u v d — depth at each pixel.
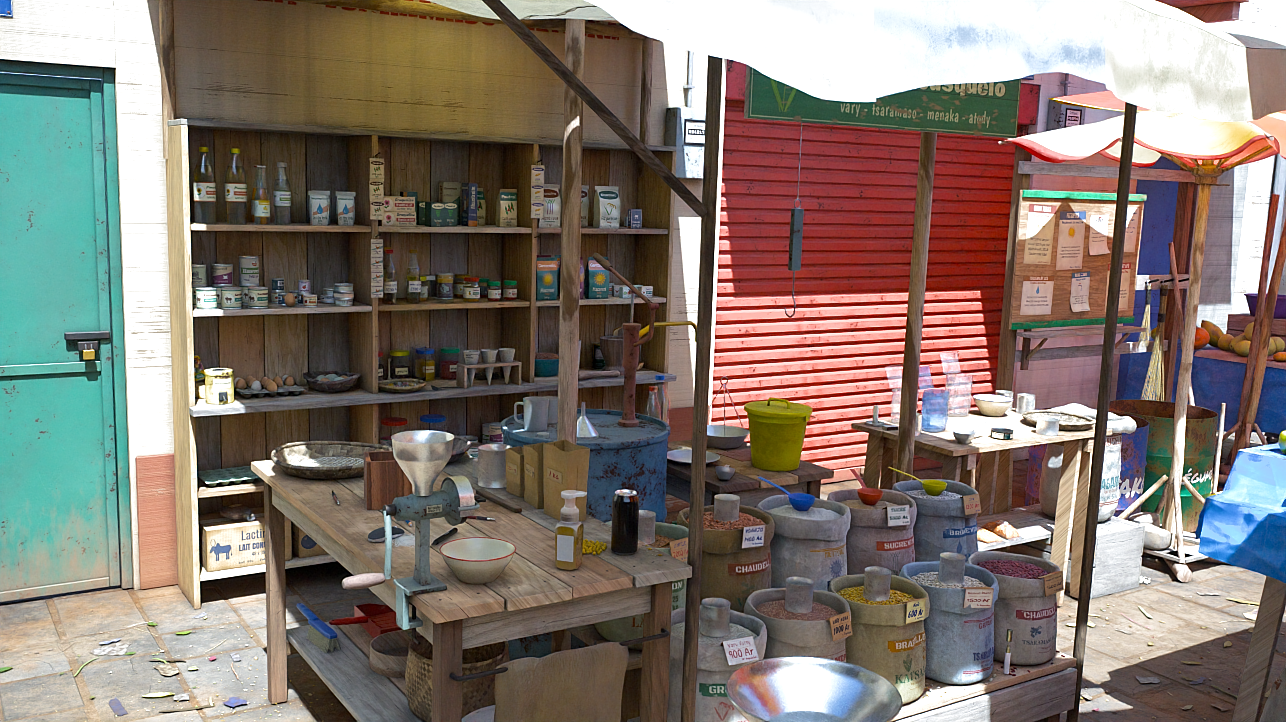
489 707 3.030
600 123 5.545
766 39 1.755
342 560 3.077
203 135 4.564
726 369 6.285
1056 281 6.059
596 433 3.811
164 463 4.685
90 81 4.395
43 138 4.349
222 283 4.556
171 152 4.399
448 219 4.973
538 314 5.490
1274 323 7.542
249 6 4.615
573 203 3.301
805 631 3.093
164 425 4.677
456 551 2.706
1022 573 3.672
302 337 4.893
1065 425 4.718
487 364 5.005
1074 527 4.927
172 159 4.392
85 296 4.506
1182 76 2.301
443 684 2.526
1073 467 4.785
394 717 3.188
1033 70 2.094
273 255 4.778
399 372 5.031
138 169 4.485
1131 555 5.095
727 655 2.924
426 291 4.979
